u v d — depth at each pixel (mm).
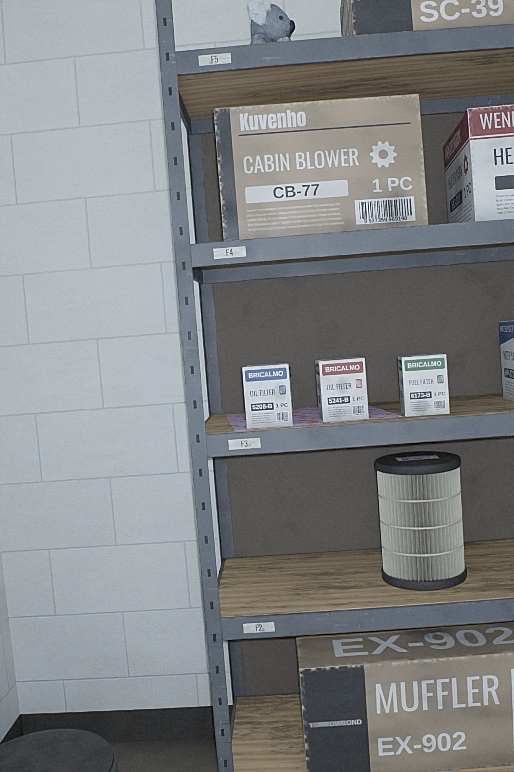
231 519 2051
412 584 1674
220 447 1576
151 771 1957
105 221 2031
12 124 2024
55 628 2109
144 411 2060
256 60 1523
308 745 1634
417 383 1611
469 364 2000
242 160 1578
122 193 2025
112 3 1993
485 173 1576
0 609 2059
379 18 1557
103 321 2048
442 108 1948
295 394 2022
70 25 2001
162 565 2086
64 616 2106
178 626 2095
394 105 1571
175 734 2112
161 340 2046
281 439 1570
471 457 2016
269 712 1969
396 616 1585
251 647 2071
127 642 2104
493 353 1996
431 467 1647
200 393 1568
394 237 1535
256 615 1603
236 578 1865
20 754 1348
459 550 1702
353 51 1514
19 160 2029
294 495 2040
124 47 1999
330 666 1622
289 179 1580
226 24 1986
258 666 2074
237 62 1524
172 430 2060
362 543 2041
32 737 1409
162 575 2087
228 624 1600
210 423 1786
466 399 1887
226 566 1973
